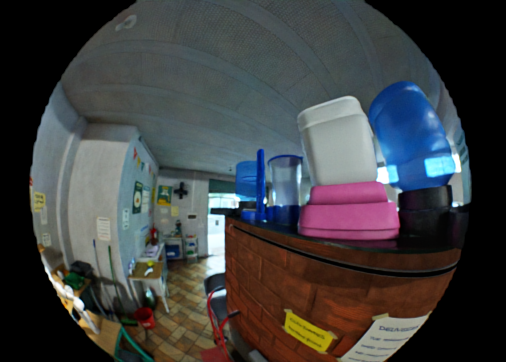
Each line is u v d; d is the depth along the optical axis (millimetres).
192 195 3152
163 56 341
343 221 213
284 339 231
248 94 832
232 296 682
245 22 226
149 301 823
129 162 1040
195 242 3020
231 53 445
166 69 456
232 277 702
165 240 2526
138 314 520
